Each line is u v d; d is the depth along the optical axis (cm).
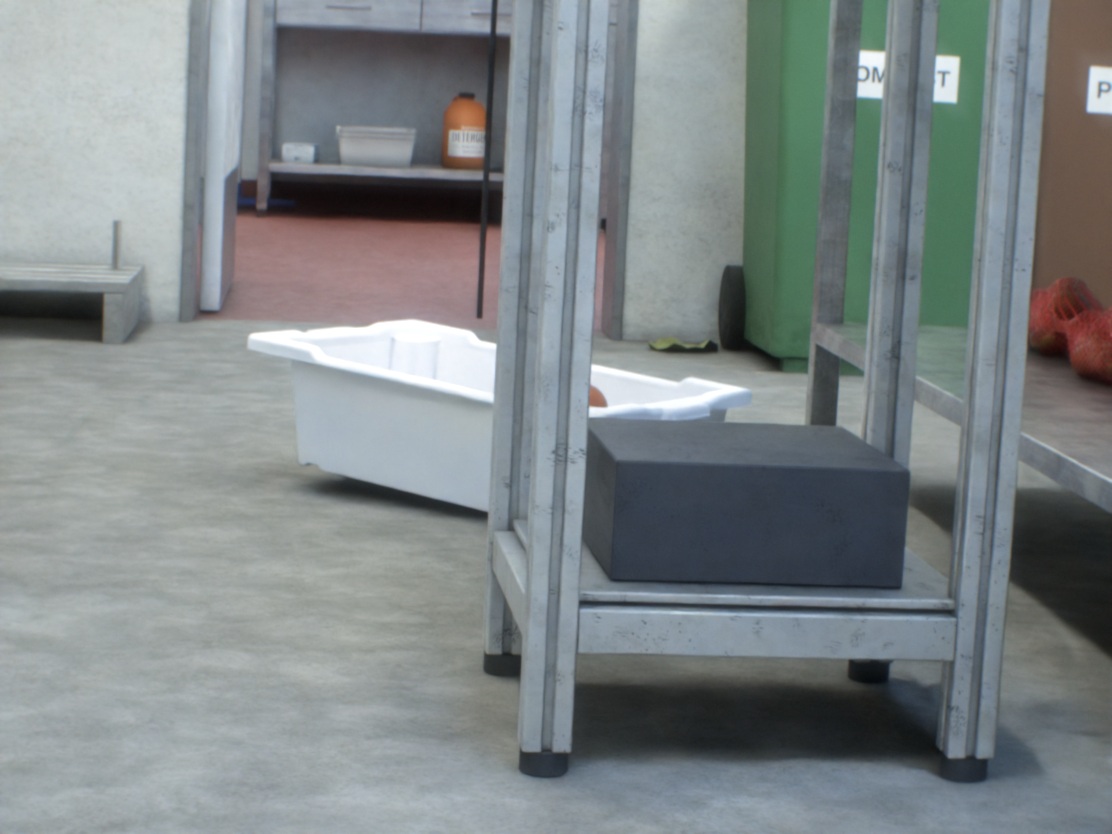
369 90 995.1
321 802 195.8
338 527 313.3
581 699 233.0
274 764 205.7
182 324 544.1
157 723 216.3
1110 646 267.6
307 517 319.1
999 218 202.9
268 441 381.4
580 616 204.5
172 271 545.7
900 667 252.8
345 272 703.5
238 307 587.9
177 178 542.4
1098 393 296.1
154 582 274.5
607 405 320.7
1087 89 503.5
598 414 308.3
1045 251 509.7
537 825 193.0
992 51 202.9
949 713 210.3
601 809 198.1
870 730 227.1
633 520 210.0
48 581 271.9
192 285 549.2
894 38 234.8
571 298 200.4
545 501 202.3
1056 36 500.7
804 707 234.4
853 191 503.2
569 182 198.2
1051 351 335.8
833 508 211.9
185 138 541.1
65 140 538.4
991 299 204.0
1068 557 319.3
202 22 541.7
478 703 229.5
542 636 204.2
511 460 236.9
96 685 228.1
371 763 207.7
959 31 498.6
